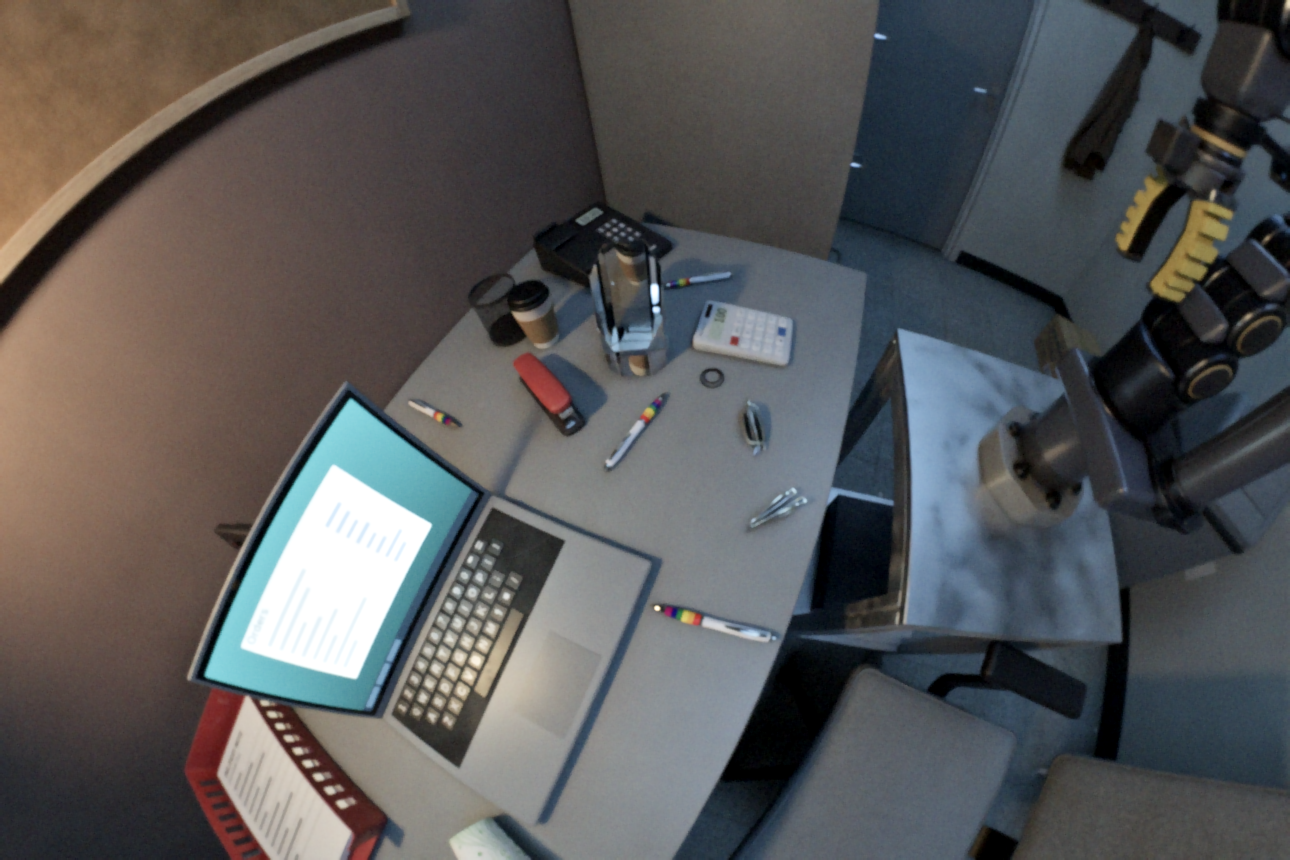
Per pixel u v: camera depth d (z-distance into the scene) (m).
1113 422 0.191
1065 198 1.032
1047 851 0.160
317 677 0.246
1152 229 0.104
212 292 0.256
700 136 0.679
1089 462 0.207
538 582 0.383
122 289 0.154
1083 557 0.281
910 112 1.269
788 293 0.602
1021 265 1.469
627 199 0.908
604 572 0.383
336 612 0.274
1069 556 0.288
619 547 0.412
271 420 0.381
